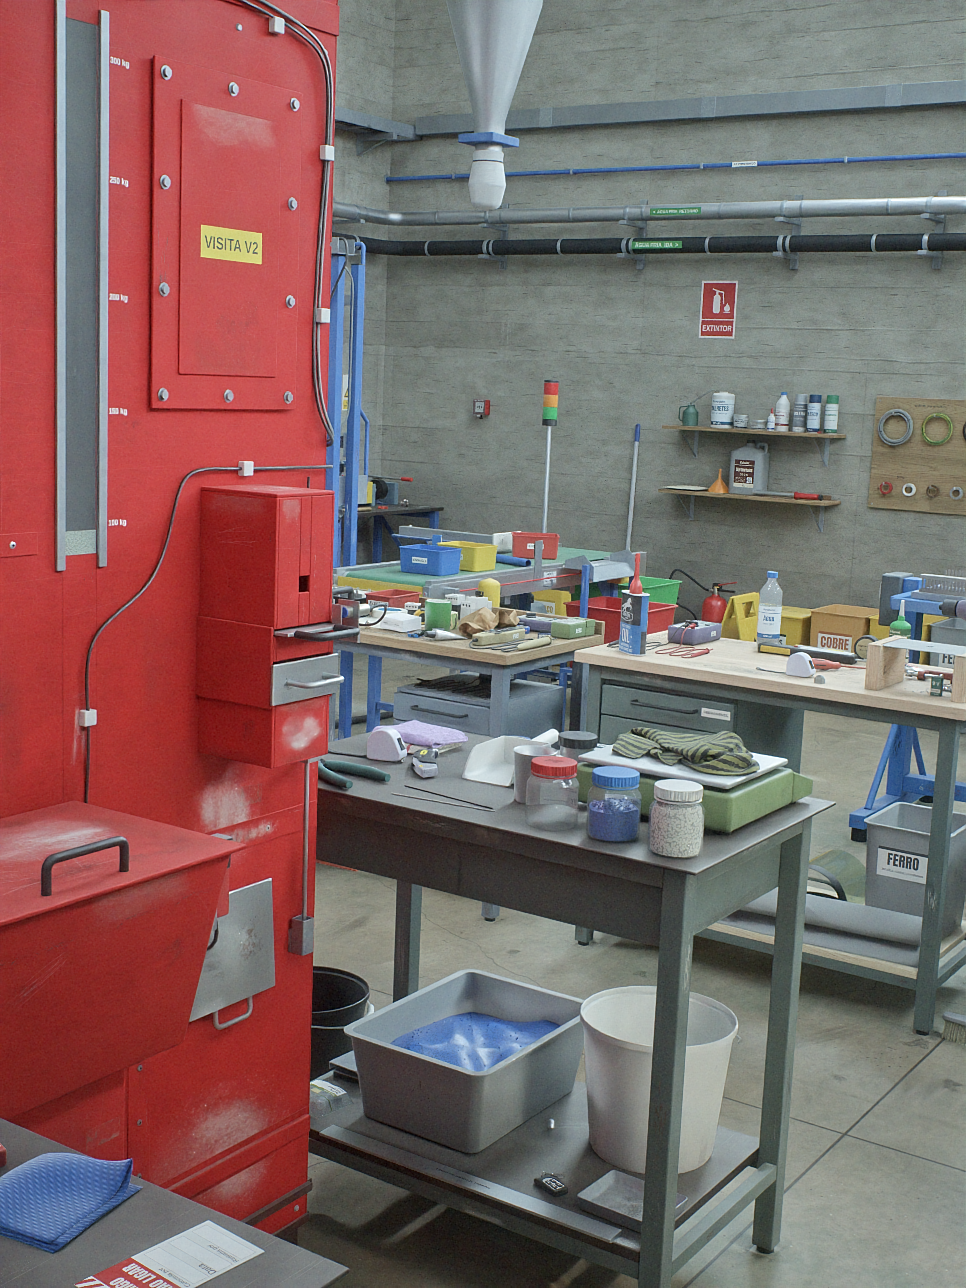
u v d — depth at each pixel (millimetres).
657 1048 2504
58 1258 1385
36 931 1815
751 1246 2981
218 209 2338
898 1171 3293
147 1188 1510
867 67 7996
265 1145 2701
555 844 2570
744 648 4564
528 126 9028
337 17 2511
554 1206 2683
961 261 7843
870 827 4220
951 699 3891
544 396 7515
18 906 1801
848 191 8119
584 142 8926
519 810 2703
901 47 7891
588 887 2585
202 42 2288
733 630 7895
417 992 3160
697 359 8687
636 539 9018
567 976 4298
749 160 8396
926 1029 3988
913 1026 4007
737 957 4496
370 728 6583
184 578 2392
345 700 6849
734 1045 3892
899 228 7995
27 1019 1843
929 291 7946
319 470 2618
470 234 9411
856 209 7893
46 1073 1895
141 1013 2009
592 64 8845
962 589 5456
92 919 1886
